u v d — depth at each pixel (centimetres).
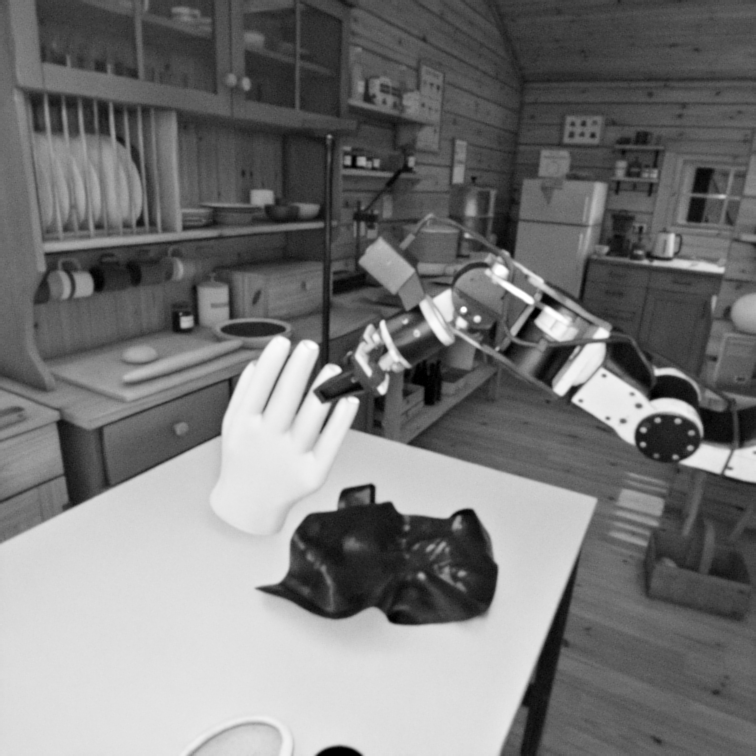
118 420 134.2
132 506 110.8
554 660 132.2
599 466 304.3
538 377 54.9
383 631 83.4
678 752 148.2
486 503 118.4
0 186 126.4
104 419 129.7
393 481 125.2
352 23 259.3
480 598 89.8
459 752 65.7
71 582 89.5
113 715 67.8
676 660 178.6
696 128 427.5
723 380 210.7
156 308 193.0
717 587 196.0
